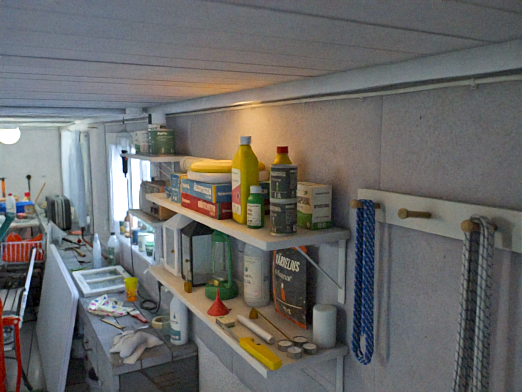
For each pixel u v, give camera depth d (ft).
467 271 2.604
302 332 4.188
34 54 2.757
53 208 15.226
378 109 3.438
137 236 10.647
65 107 8.074
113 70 3.426
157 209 6.815
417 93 3.110
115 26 2.039
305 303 4.219
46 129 21.532
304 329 4.252
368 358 3.439
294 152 4.454
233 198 4.203
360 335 3.531
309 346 3.821
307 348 3.786
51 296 11.588
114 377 6.522
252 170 4.005
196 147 6.673
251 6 1.722
